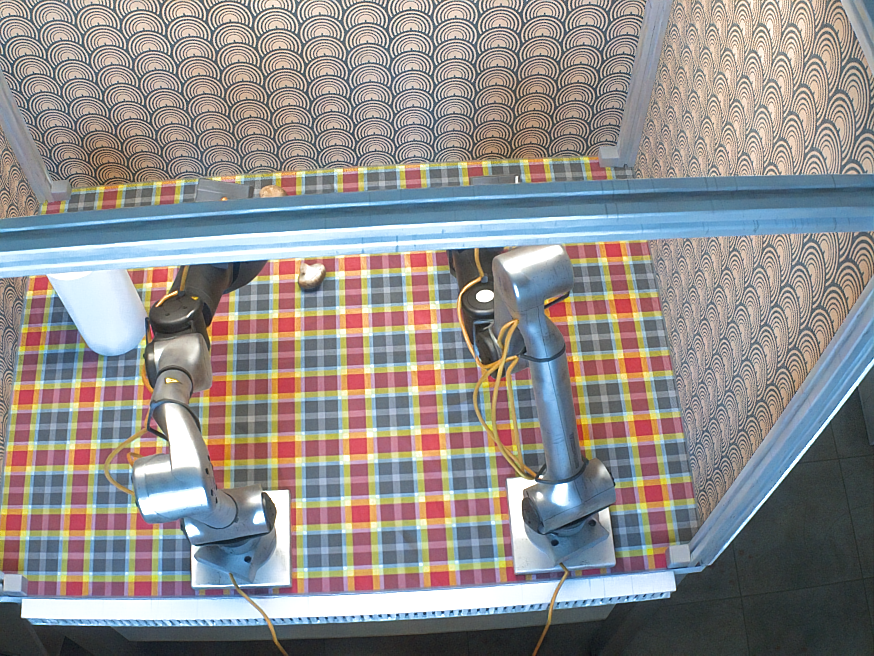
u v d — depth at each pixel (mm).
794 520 2264
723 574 2206
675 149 1488
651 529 1450
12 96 1529
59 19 1404
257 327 1615
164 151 1694
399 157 1757
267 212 653
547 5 1463
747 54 1132
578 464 1299
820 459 2338
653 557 1429
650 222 656
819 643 2117
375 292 1646
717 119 1272
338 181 1754
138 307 1564
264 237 645
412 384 1566
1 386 1519
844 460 2335
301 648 2132
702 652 2118
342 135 1696
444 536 1448
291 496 1477
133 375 1573
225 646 2131
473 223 647
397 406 1548
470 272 1440
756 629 2140
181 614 1390
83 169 1715
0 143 1550
